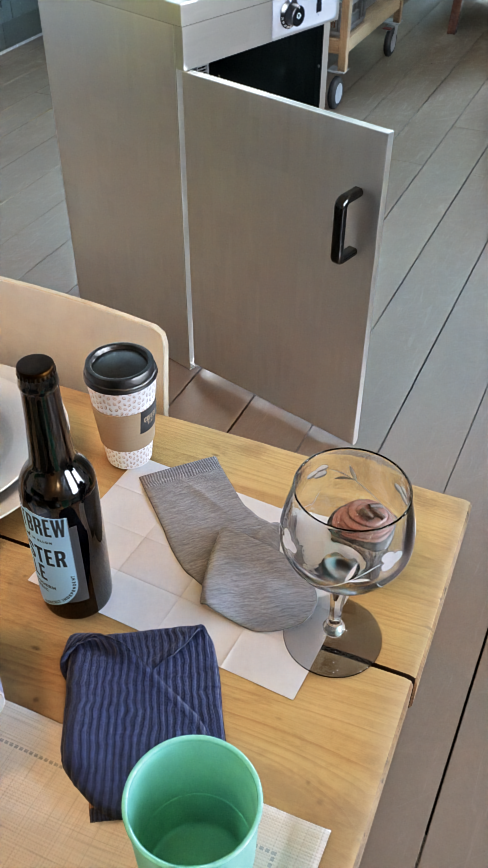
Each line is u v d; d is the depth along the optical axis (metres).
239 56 2.174
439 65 3.918
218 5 1.667
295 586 0.692
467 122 3.413
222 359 2.074
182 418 2.034
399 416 2.044
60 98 2.002
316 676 0.637
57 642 0.658
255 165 1.693
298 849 0.541
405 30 4.309
